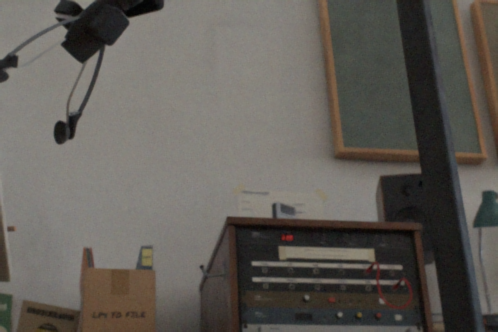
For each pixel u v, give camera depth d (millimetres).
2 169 2962
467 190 3265
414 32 1173
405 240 2485
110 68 3218
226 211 3045
